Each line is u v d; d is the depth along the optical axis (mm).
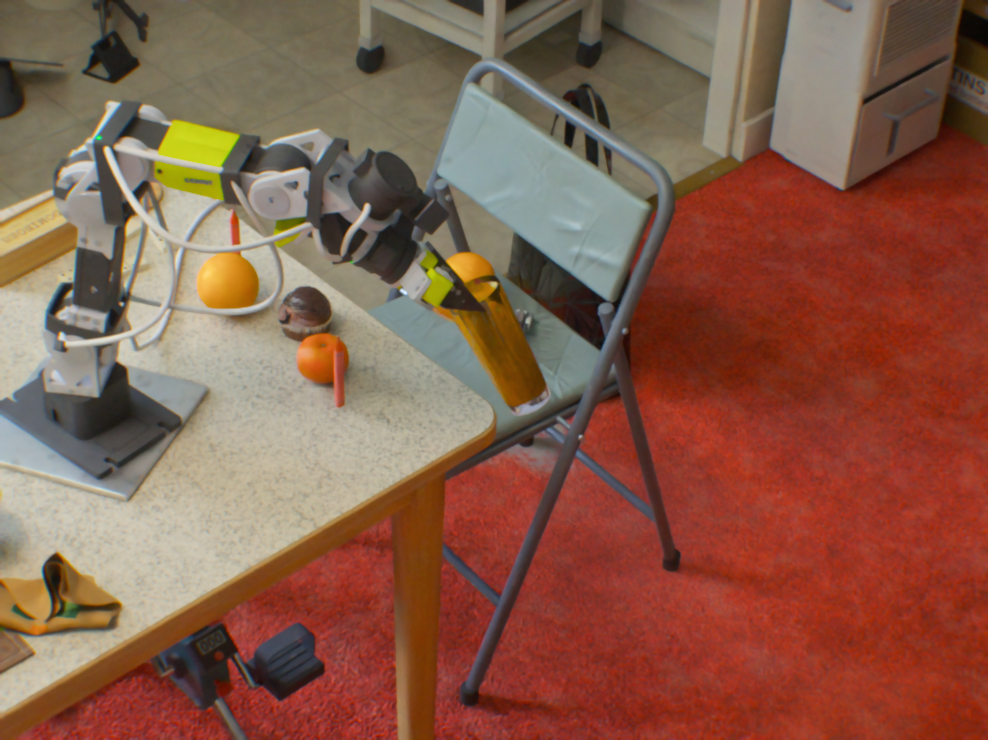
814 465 3258
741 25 3805
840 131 3799
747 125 3934
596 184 2557
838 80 3745
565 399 2662
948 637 2955
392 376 2257
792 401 3389
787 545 3103
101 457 2103
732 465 3251
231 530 2046
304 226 1884
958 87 4056
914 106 3824
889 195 3914
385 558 3051
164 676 2591
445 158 2767
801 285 3661
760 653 2917
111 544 2024
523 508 3152
